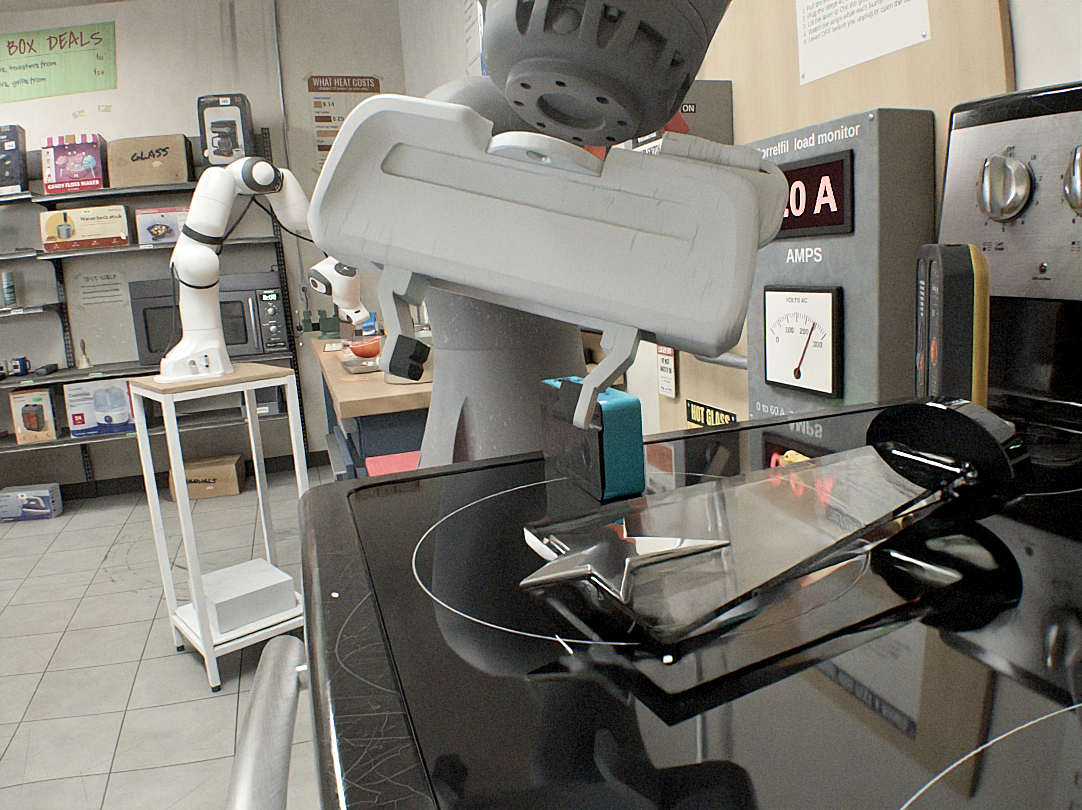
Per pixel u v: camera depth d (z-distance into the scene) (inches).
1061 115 21.93
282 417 166.88
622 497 18.20
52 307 156.00
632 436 17.90
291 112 174.65
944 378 20.27
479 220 12.91
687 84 13.47
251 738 15.58
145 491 174.71
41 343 163.82
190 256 83.94
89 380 157.13
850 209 39.29
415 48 165.62
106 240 151.45
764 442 22.49
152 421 164.40
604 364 12.47
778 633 11.40
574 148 12.37
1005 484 14.00
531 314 31.18
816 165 41.26
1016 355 25.23
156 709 82.98
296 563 125.26
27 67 153.69
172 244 154.92
